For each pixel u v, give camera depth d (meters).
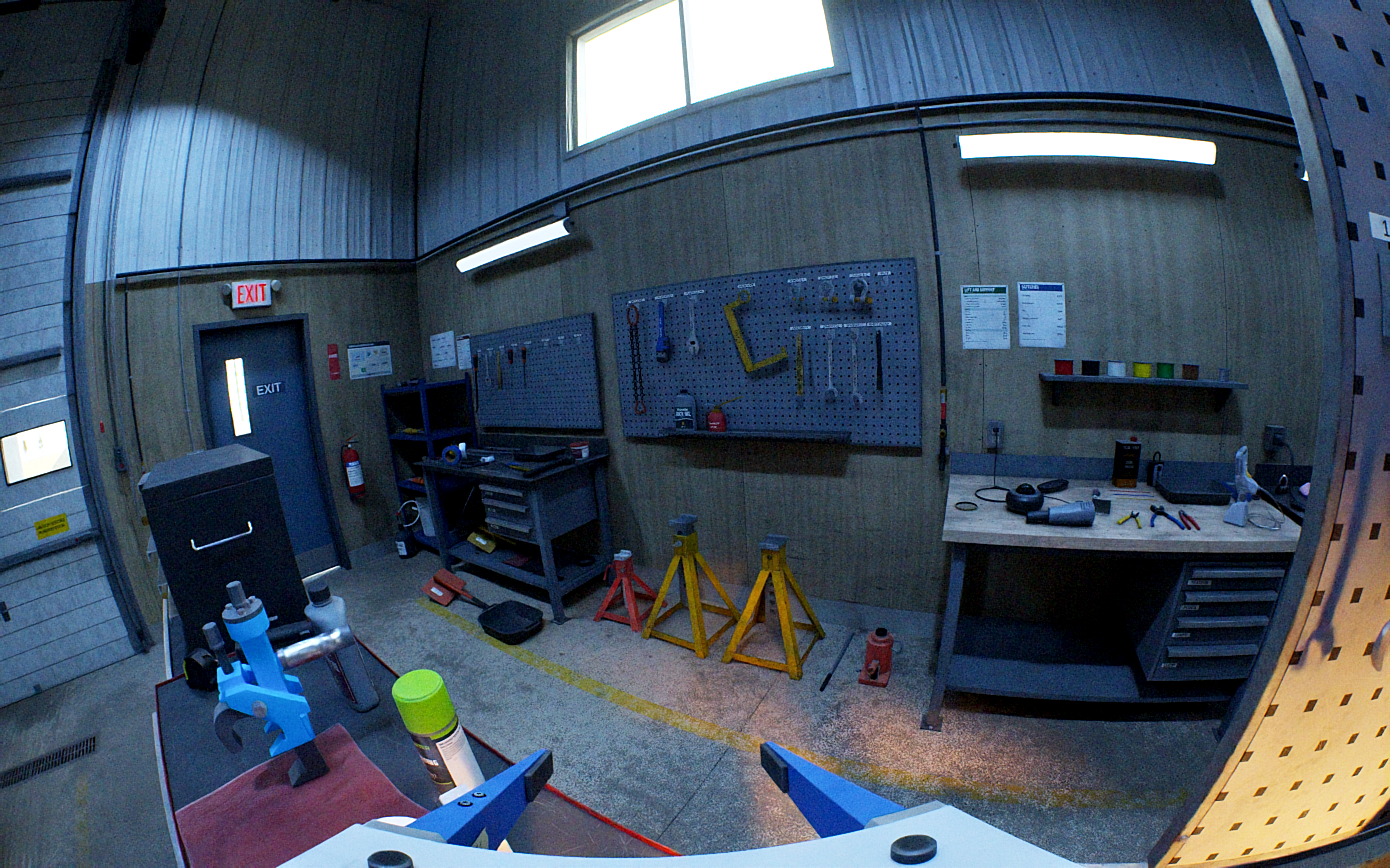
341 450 3.301
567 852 0.427
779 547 2.177
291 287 2.873
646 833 1.289
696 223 2.456
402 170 3.603
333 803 0.427
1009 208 1.697
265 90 2.240
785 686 2.047
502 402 3.468
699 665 2.266
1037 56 1.429
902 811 0.068
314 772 0.463
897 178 1.912
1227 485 1.253
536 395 3.257
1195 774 0.890
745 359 2.387
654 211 2.565
